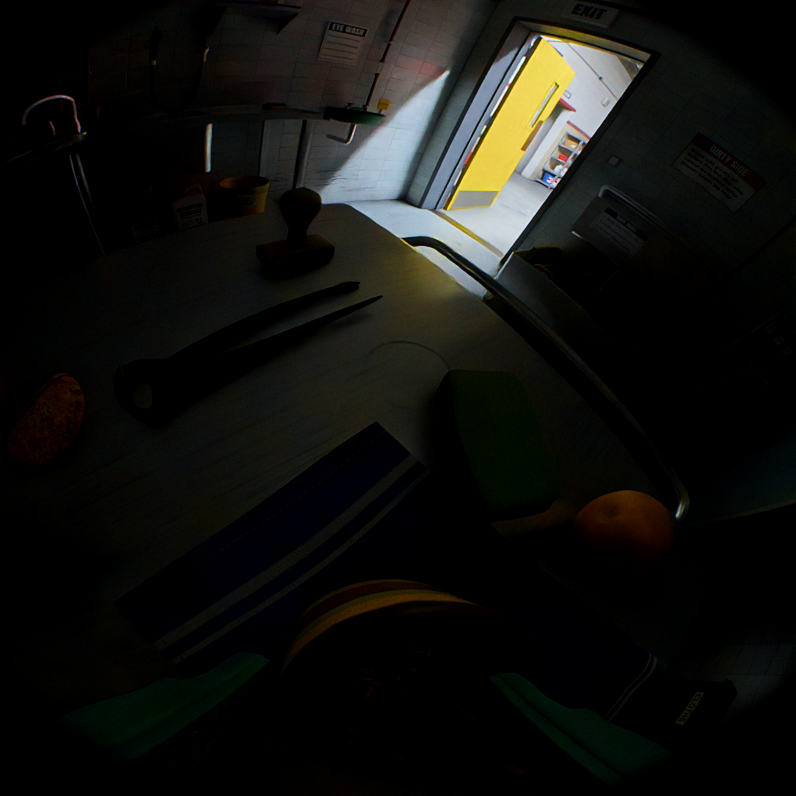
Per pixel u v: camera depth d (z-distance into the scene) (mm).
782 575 589
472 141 1723
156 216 961
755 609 575
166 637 80
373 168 1870
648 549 109
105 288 171
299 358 187
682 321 1327
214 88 695
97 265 180
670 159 813
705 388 1160
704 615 865
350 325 213
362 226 297
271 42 552
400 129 1578
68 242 760
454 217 2415
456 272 1844
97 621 70
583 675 107
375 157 1765
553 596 141
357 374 193
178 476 130
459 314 252
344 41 688
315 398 176
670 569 170
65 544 86
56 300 151
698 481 1216
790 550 470
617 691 96
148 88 493
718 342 1186
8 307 129
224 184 1182
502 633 64
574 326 1403
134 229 935
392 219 2066
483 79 1108
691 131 595
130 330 162
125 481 118
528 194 4194
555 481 158
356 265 253
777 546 552
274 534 127
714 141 541
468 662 57
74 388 122
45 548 78
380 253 273
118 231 1071
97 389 136
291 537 129
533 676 55
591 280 1624
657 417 1660
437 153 1840
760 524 654
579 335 1408
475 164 1994
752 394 866
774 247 647
